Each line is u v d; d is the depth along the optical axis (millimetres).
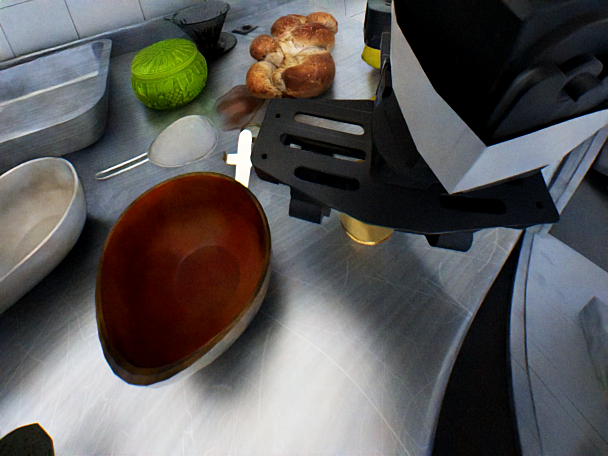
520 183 97
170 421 101
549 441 375
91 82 449
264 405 100
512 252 631
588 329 427
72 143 278
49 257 136
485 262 135
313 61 332
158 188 174
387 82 119
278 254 170
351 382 102
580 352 425
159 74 335
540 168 64
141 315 117
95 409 107
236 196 178
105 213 208
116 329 98
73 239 157
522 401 397
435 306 121
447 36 60
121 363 84
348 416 96
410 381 101
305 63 330
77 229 163
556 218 83
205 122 308
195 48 392
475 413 444
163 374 80
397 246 161
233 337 94
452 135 55
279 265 162
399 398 98
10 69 397
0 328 135
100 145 298
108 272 119
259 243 160
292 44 386
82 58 461
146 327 113
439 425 437
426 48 100
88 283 149
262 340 118
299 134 135
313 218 133
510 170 57
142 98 341
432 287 130
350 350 111
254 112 334
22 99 405
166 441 98
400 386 100
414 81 71
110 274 120
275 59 362
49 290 146
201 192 186
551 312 457
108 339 90
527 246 557
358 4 897
